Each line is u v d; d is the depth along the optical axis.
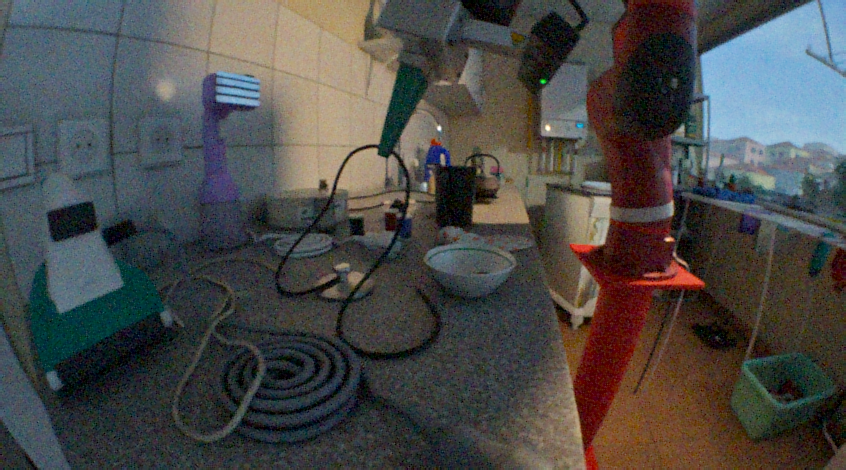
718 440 0.636
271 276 0.330
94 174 0.255
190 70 0.397
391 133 0.259
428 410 0.150
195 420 0.115
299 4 0.638
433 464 0.113
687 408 0.868
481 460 0.089
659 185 0.439
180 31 0.347
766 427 0.502
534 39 0.186
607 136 0.458
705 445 0.645
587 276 1.570
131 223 0.151
